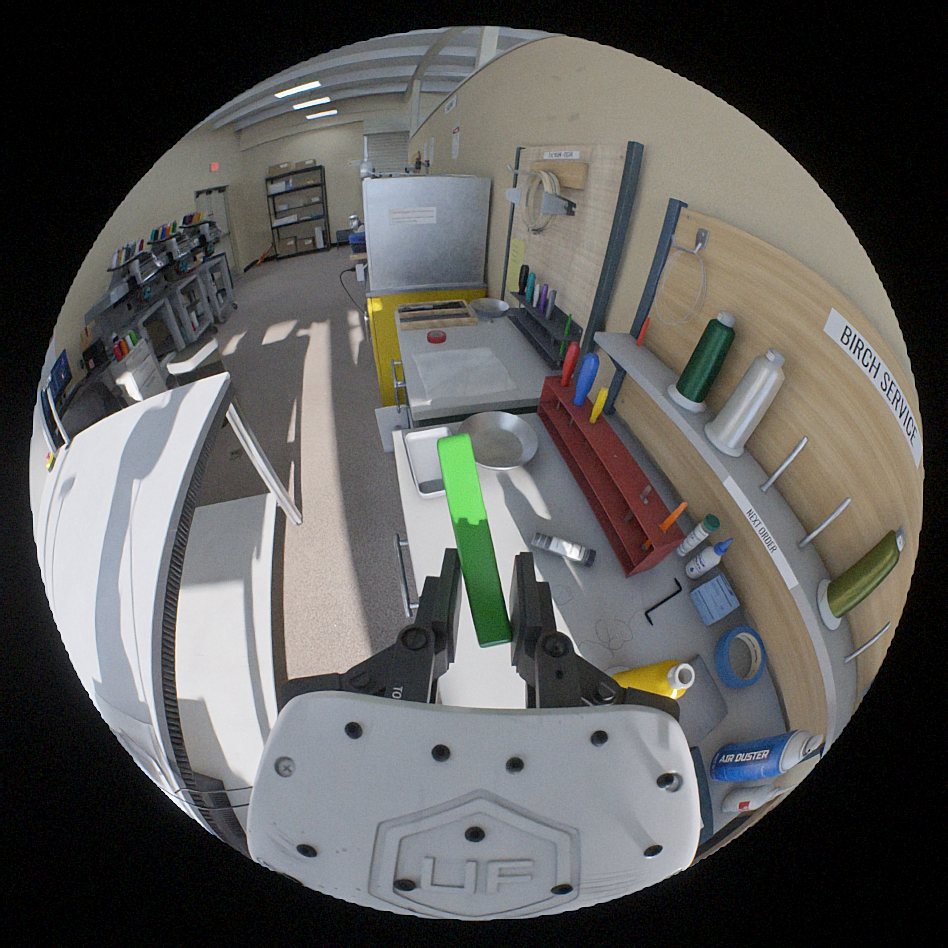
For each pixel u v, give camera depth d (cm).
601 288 60.8
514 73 55.1
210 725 63.1
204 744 57.0
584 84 36.2
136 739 15.8
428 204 105.0
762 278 27.0
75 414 68.0
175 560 45.3
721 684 32.9
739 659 35.1
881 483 15.6
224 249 407.1
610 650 37.7
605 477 52.9
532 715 5.9
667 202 39.7
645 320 48.9
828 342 20.5
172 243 165.5
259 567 105.8
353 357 247.9
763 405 29.0
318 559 135.0
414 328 99.9
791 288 23.2
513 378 84.1
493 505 52.3
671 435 52.3
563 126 53.8
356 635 115.2
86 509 44.5
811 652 24.1
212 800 35.6
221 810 34.9
